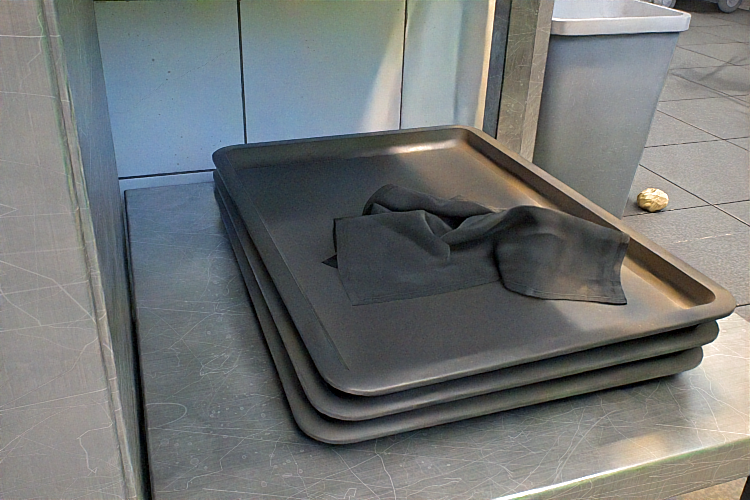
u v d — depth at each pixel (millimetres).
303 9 828
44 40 245
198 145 859
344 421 482
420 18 878
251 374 528
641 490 469
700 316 494
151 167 852
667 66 1061
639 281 574
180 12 787
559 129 1051
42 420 309
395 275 567
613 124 1079
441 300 539
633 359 489
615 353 490
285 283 515
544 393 484
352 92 892
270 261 543
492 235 597
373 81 895
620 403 512
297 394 475
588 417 497
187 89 826
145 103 817
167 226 738
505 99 884
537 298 546
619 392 523
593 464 458
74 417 314
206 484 433
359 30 861
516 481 443
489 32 917
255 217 611
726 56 2477
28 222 270
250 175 744
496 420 492
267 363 540
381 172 763
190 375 525
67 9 298
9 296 280
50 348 296
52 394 305
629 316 527
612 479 453
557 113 1037
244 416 487
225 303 612
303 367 465
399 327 505
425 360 472
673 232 1226
